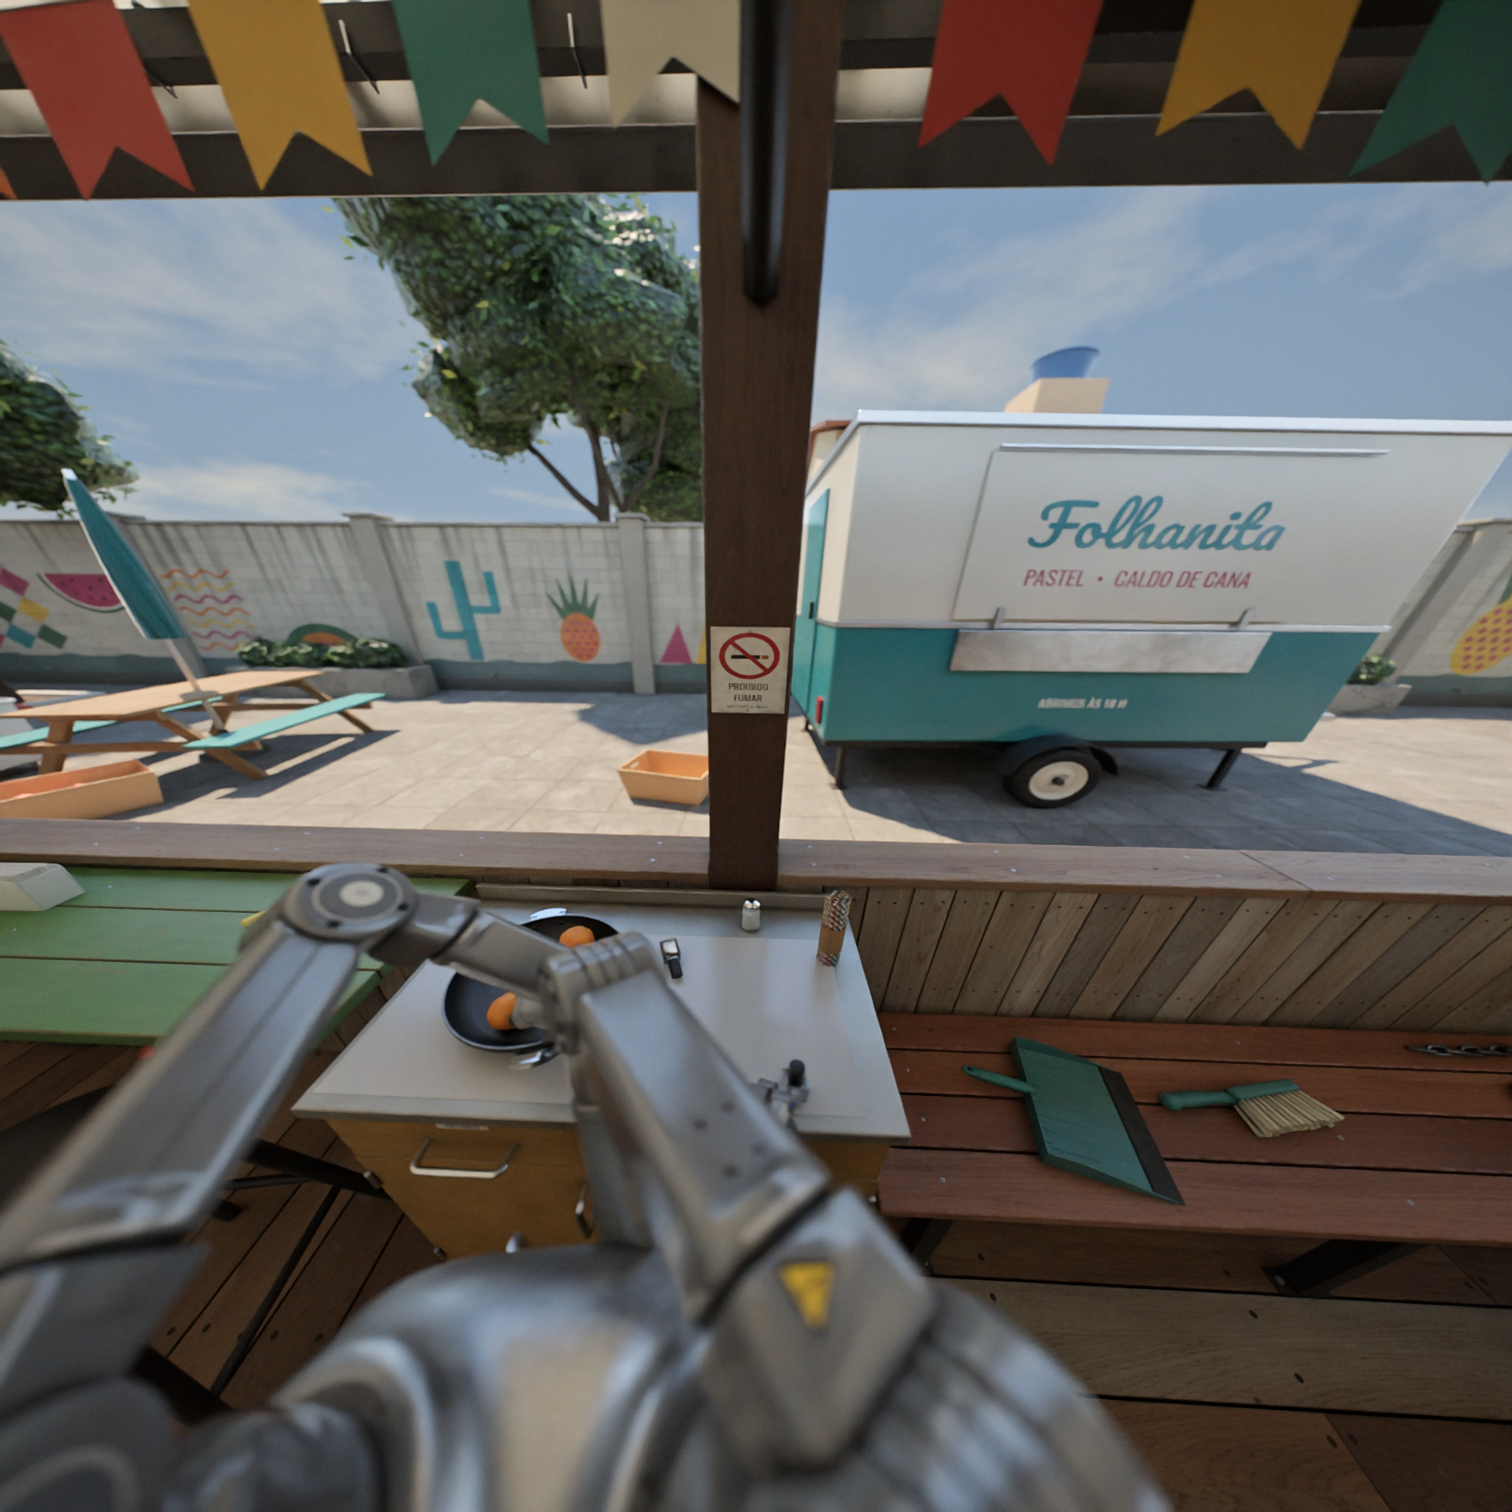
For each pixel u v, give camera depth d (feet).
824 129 1.483
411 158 2.837
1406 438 7.106
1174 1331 2.822
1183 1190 2.571
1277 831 8.999
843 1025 2.262
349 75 2.268
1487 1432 2.489
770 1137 0.825
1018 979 3.571
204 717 16.305
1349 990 3.490
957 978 3.594
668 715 17.241
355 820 9.046
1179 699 9.222
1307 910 3.108
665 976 1.298
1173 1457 2.407
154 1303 0.651
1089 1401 0.545
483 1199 2.376
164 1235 0.695
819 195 1.554
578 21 2.107
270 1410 0.702
